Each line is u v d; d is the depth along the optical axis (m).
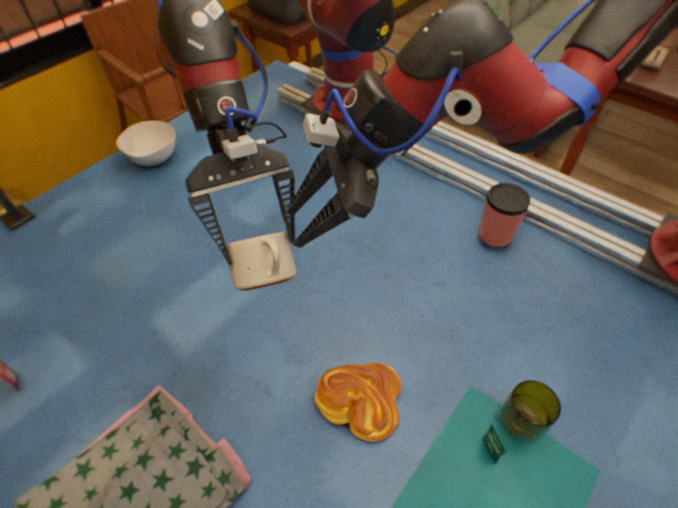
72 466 0.757
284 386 0.866
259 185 1.214
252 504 0.742
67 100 2.008
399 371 0.883
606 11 0.506
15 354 0.912
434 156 1.219
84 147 2.171
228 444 0.789
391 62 3.230
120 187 1.213
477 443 0.796
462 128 2.747
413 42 0.505
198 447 0.787
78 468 0.757
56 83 1.940
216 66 0.615
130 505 0.720
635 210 1.091
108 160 1.283
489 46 0.476
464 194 1.186
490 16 0.475
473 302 0.980
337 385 0.814
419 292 0.997
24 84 1.850
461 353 0.906
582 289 0.998
